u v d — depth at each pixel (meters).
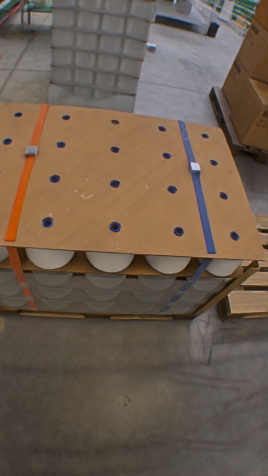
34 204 0.941
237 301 1.651
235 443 1.338
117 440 1.273
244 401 1.473
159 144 1.226
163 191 1.078
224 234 1.023
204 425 1.374
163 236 0.968
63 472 1.144
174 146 1.238
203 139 1.313
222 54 4.271
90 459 1.201
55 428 1.253
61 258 0.967
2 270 1.041
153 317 1.638
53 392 1.345
